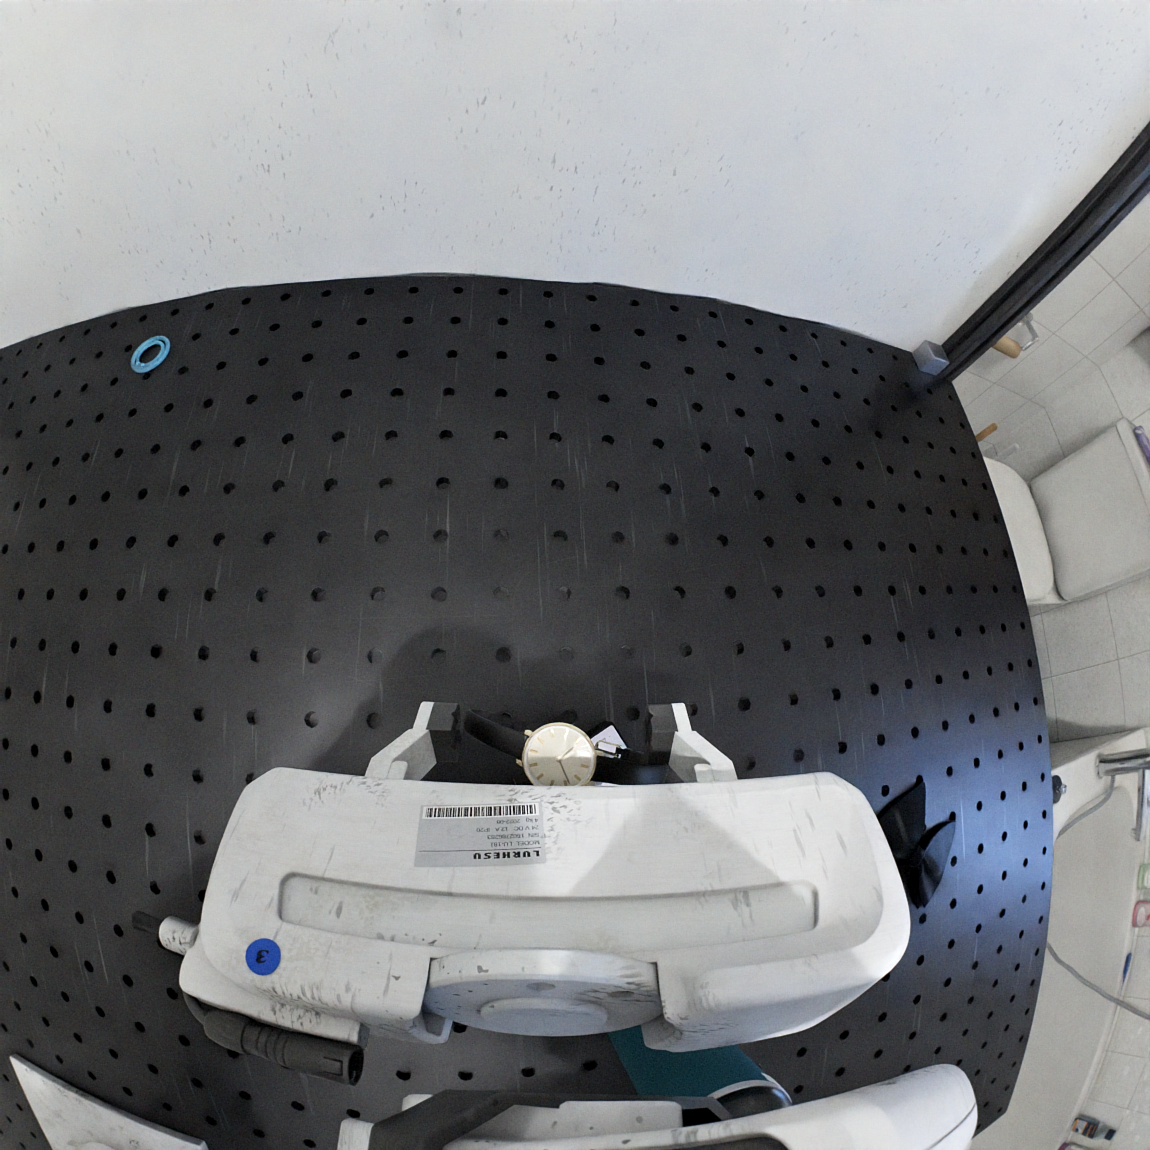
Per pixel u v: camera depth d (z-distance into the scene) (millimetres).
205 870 312
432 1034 102
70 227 306
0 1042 155
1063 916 811
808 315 598
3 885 243
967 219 397
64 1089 163
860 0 188
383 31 240
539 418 480
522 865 123
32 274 332
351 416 450
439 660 409
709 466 495
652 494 474
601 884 119
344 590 401
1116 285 612
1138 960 519
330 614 393
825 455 530
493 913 113
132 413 418
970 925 389
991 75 207
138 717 336
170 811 320
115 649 356
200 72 218
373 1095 273
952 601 505
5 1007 183
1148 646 779
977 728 462
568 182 416
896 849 391
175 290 452
